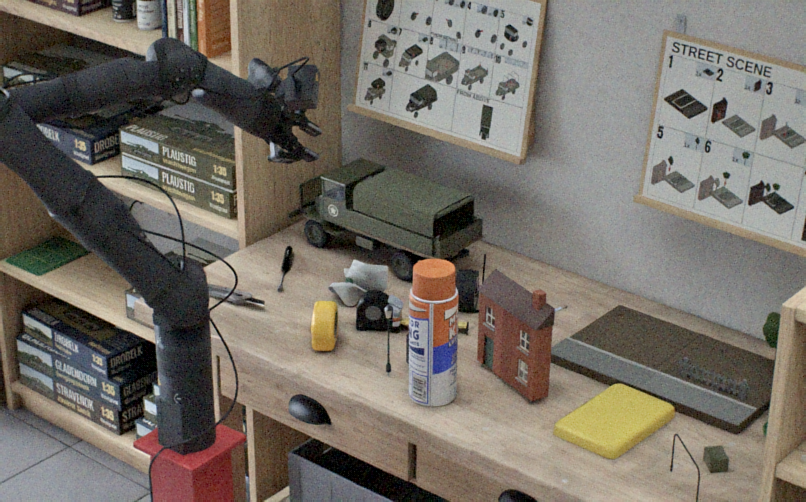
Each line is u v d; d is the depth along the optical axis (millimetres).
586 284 3453
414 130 3548
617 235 3401
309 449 3571
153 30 3738
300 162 3699
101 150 3963
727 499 2779
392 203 3418
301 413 3222
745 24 3053
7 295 4348
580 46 3306
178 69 2773
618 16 3225
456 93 3481
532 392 3030
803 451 2572
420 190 3449
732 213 3132
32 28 4166
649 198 3236
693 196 3178
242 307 3366
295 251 3584
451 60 3475
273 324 3306
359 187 3469
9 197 4263
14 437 4359
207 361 2913
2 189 4238
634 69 3243
